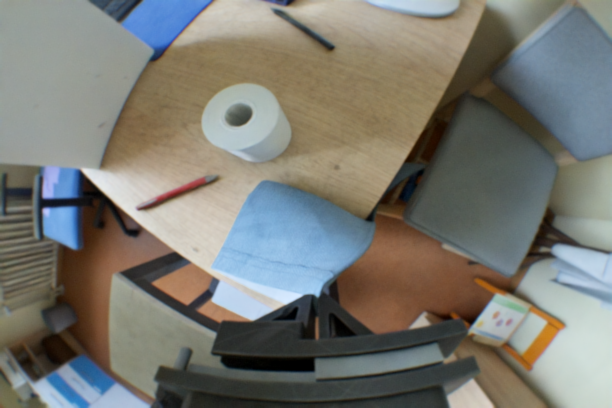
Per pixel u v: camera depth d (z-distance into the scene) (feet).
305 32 0.820
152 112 0.907
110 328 1.041
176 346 0.998
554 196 2.479
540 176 1.579
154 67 0.900
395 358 0.190
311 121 0.860
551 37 0.567
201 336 0.980
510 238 1.639
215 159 0.892
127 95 0.902
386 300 3.323
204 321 1.077
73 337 4.030
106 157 0.938
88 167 0.866
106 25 0.508
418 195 1.723
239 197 0.892
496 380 1.456
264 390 0.164
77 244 2.093
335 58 0.840
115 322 1.031
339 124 0.853
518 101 1.292
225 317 3.523
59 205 1.671
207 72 0.880
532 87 1.044
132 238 3.595
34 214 1.340
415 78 0.820
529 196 1.596
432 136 3.169
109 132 0.912
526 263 2.773
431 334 0.200
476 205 1.659
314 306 0.373
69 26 0.343
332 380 0.185
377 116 0.841
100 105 0.770
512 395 1.133
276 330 0.237
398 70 0.824
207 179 0.869
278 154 0.861
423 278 3.268
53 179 2.034
